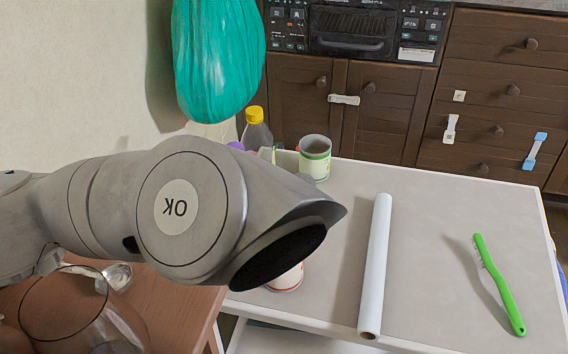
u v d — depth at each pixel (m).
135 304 0.461
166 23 1.143
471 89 1.447
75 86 0.847
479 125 1.528
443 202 0.884
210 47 1.005
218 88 1.038
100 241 0.237
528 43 1.268
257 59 1.185
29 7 0.706
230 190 0.189
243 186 0.190
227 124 1.711
